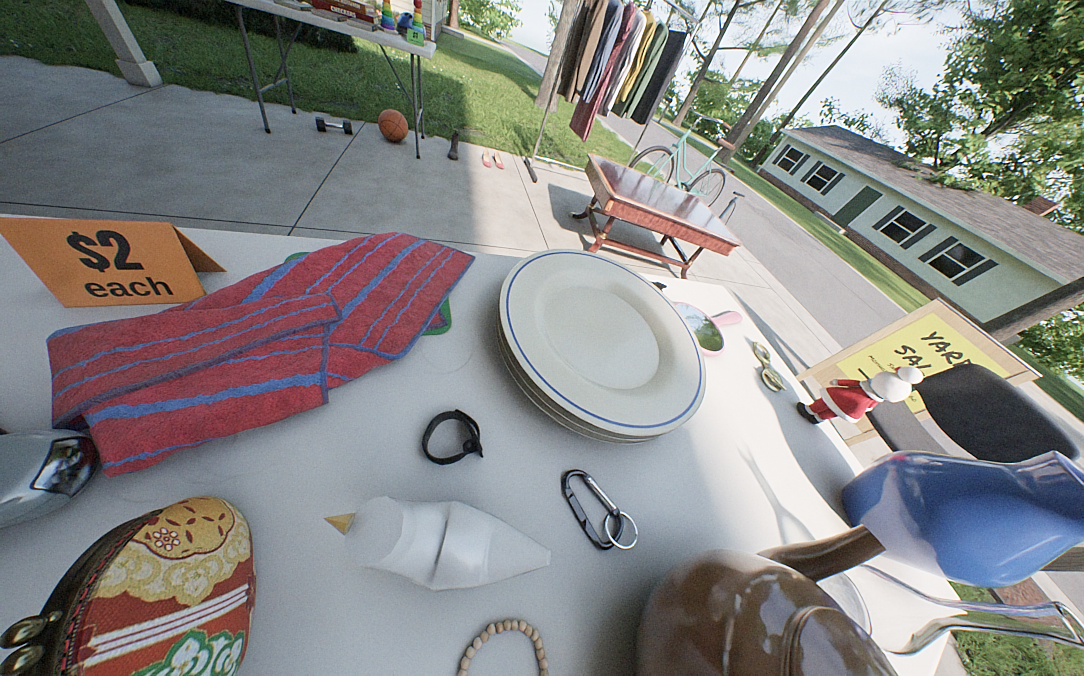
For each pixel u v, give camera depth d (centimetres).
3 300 16.3
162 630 8.4
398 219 152.4
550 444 25.0
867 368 153.0
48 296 17.6
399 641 14.0
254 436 17.6
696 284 56.6
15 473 10.1
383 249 31.9
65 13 180.0
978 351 118.9
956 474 23.0
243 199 123.4
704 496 26.3
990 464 22.2
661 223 163.3
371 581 15.3
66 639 6.5
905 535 24.2
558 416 24.4
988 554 19.8
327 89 239.2
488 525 15.1
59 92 127.7
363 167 176.3
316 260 26.6
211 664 9.4
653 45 186.7
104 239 16.7
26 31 148.3
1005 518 19.6
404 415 22.3
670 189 204.0
